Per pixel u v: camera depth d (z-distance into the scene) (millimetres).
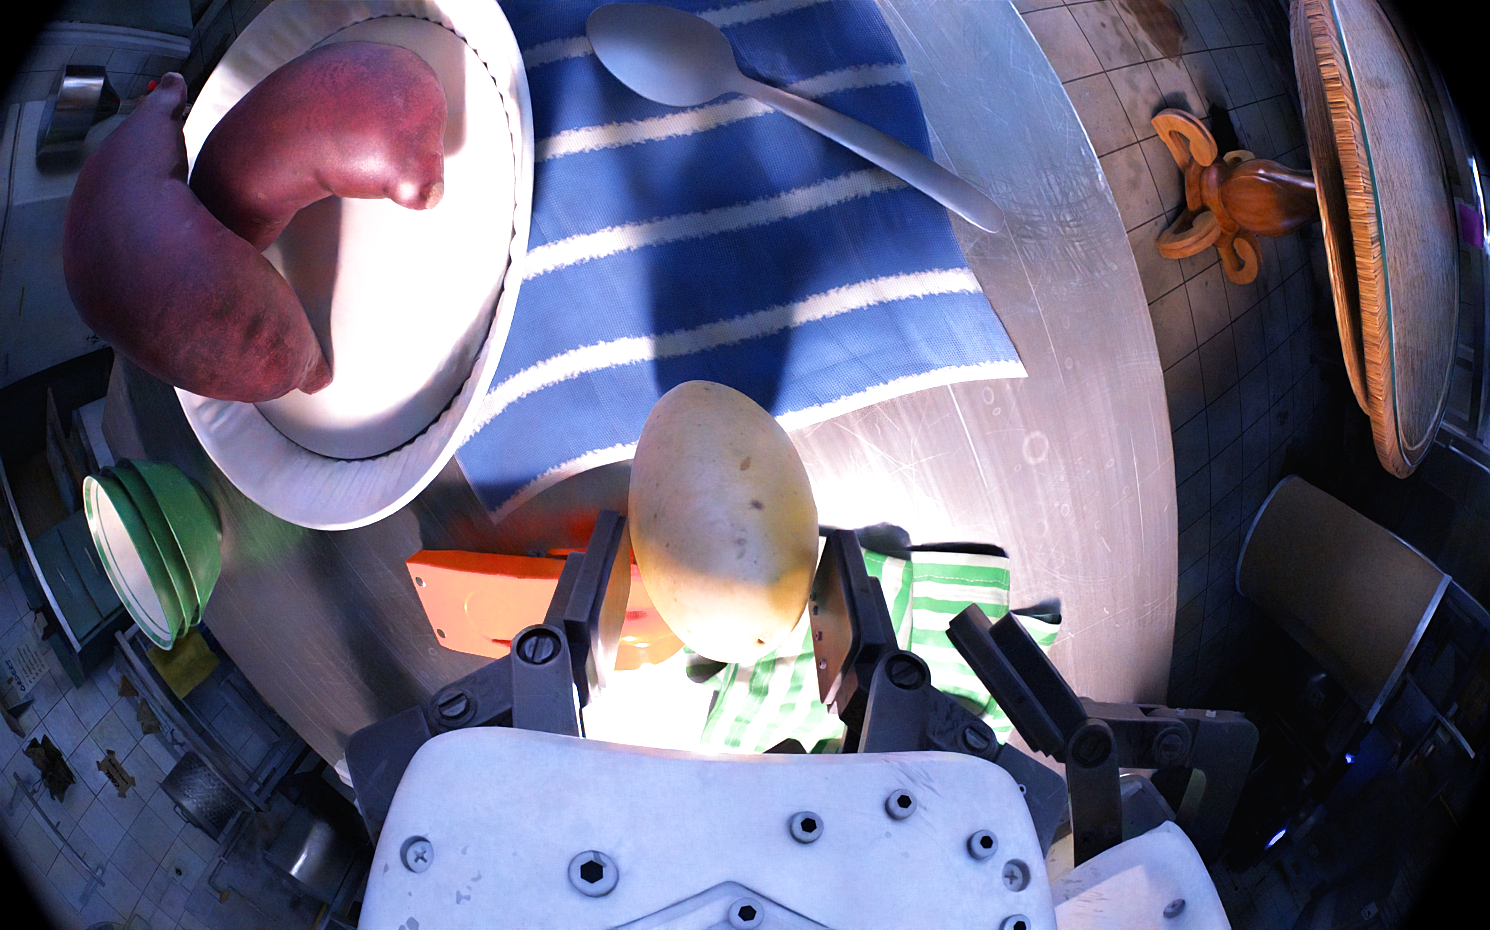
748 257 180
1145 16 575
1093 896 54
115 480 146
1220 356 925
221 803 871
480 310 183
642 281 185
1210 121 665
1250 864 1357
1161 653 263
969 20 134
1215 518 1120
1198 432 1015
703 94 152
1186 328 909
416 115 122
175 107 59
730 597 107
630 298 187
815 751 284
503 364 197
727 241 178
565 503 223
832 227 175
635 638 201
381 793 61
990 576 225
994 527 223
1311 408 943
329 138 105
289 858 995
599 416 205
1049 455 208
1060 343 188
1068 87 719
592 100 156
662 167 167
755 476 125
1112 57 659
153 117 52
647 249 180
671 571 112
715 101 156
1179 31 564
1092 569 233
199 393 110
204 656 1046
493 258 175
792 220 174
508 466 215
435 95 125
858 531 225
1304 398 934
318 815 1247
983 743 81
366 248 172
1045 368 193
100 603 679
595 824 50
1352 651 553
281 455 206
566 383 200
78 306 53
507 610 212
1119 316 180
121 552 175
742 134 162
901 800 54
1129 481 212
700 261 181
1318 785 900
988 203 166
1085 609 244
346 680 289
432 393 198
